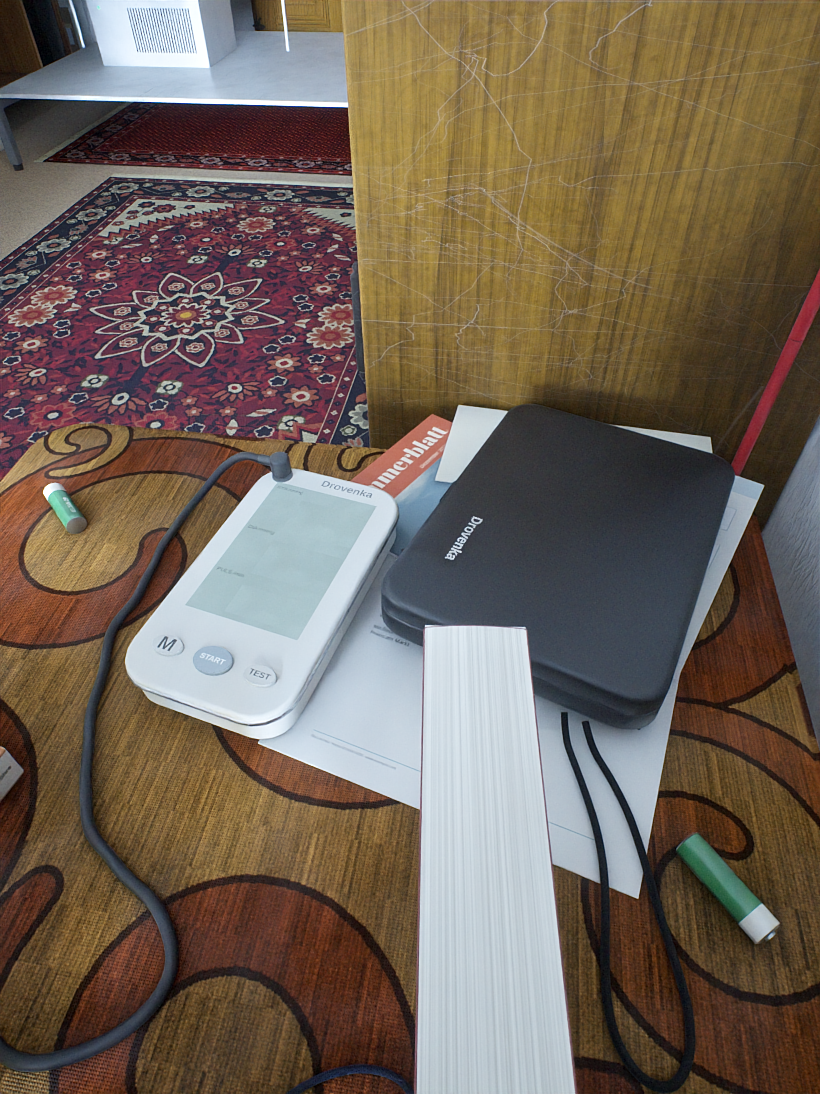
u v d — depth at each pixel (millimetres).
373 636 442
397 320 570
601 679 368
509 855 172
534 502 468
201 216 2146
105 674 421
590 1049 293
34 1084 287
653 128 447
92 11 2460
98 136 2714
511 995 151
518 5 413
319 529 464
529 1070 142
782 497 635
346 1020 301
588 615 399
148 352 1596
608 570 424
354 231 2053
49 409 1444
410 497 529
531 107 449
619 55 423
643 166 463
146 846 354
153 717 405
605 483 482
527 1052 144
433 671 209
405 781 375
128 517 522
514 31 422
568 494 474
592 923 327
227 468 513
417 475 546
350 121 472
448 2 418
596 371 575
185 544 502
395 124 468
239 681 385
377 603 461
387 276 545
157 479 552
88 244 2013
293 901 335
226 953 320
